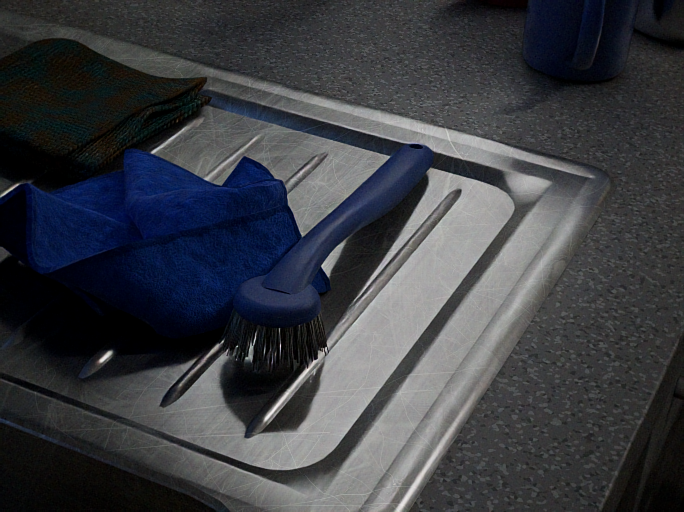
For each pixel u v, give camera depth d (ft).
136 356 2.176
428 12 3.446
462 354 2.201
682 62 3.280
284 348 2.114
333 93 3.011
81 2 3.359
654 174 2.784
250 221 2.316
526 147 2.850
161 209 2.317
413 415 2.061
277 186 2.388
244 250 2.297
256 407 2.086
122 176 2.626
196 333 2.205
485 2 3.520
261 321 2.094
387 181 2.561
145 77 2.956
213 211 2.291
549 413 2.098
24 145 2.636
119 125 2.734
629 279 2.439
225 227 2.283
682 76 3.209
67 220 2.342
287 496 1.892
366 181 2.566
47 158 2.641
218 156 2.759
